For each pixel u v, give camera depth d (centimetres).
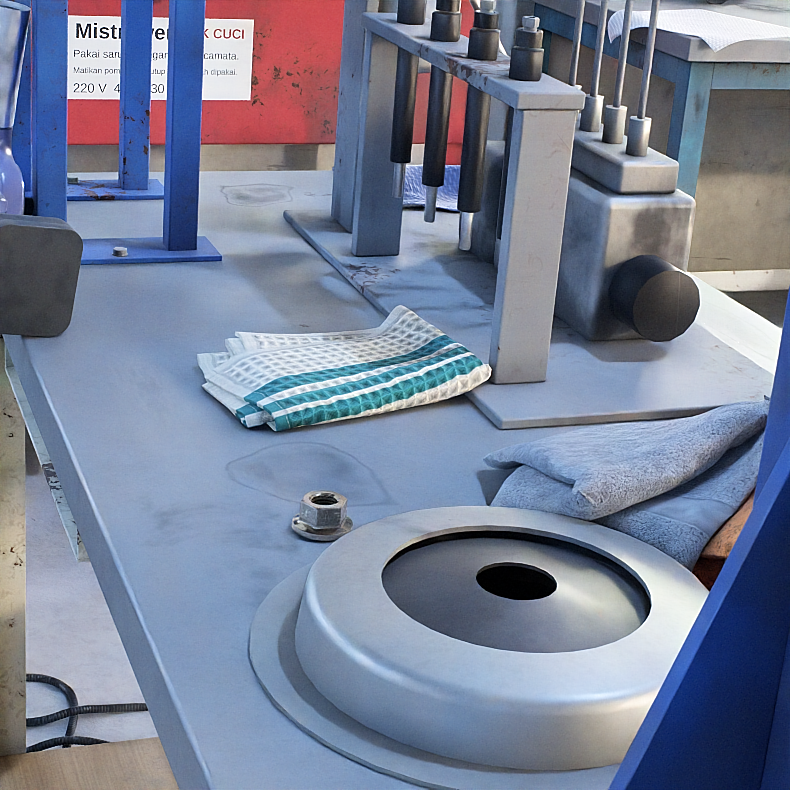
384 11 144.6
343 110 148.6
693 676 53.3
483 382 115.8
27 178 154.6
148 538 91.2
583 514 89.7
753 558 52.4
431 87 126.6
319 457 103.4
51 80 132.2
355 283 136.2
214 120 271.7
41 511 286.9
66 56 132.0
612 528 90.5
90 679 237.4
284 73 272.8
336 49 274.3
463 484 101.2
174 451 102.6
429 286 135.8
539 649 76.4
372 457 104.0
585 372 119.3
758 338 132.2
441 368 112.4
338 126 150.2
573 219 126.0
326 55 274.1
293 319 127.9
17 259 116.4
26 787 178.5
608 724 72.8
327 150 344.2
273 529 93.4
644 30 296.6
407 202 162.7
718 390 117.9
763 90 373.8
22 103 152.0
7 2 133.0
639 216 122.5
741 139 376.5
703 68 287.0
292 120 276.2
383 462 103.4
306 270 140.1
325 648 76.8
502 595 88.1
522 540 87.7
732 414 92.1
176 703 76.0
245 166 339.5
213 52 267.5
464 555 84.3
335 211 152.3
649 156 124.1
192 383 113.6
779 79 292.9
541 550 86.1
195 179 139.2
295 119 276.3
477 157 121.0
